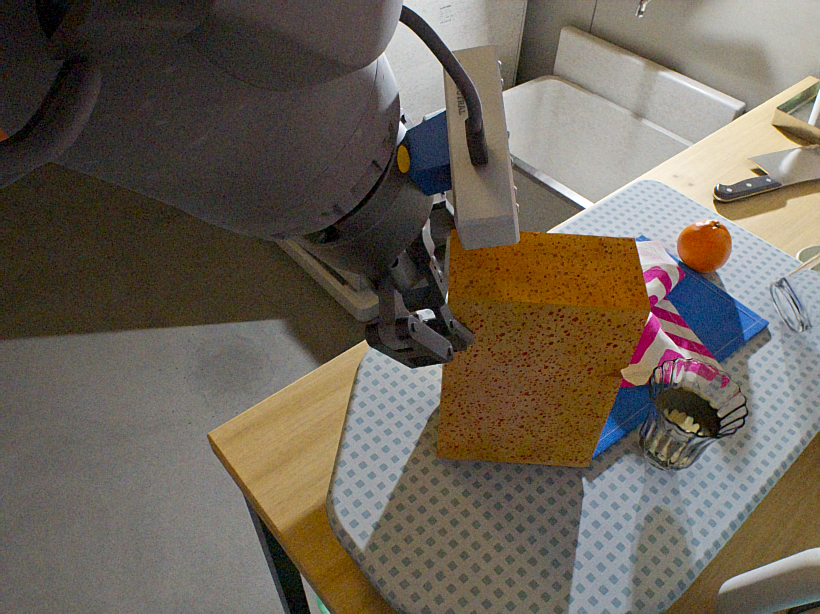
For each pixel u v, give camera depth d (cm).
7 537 138.7
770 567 40.9
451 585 45.6
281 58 13.9
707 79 139.0
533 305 38.5
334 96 20.4
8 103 14.3
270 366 174.8
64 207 220.8
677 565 46.9
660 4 139.3
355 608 50.5
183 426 160.6
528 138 173.9
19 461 151.9
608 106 155.4
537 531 48.6
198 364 174.5
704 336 62.5
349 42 14.6
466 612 44.4
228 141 18.2
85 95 12.2
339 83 20.4
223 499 147.3
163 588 132.6
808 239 84.8
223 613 129.6
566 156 173.5
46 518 142.2
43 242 207.7
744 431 55.4
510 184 25.6
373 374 58.5
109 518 142.9
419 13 138.4
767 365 60.7
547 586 45.7
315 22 13.2
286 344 180.4
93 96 12.4
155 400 165.8
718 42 133.3
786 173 93.9
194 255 205.1
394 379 58.2
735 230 75.0
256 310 189.1
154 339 180.2
